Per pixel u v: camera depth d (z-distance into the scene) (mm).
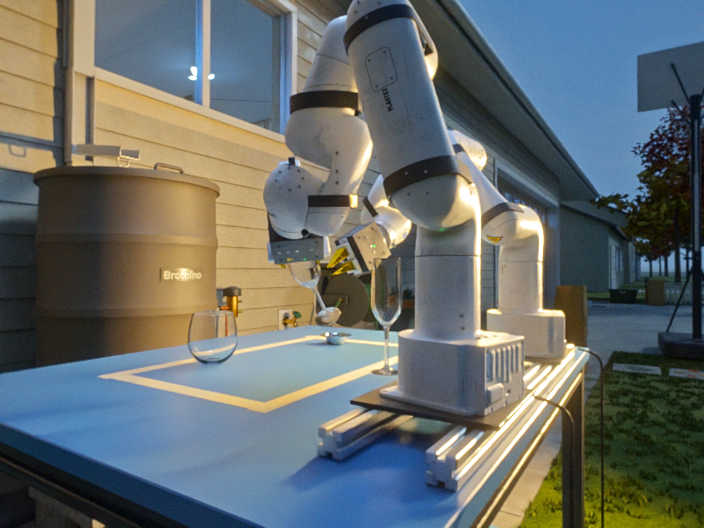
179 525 415
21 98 1705
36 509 1582
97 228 1354
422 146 470
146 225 1398
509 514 1795
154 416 613
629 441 2573
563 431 1151
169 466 457
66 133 1810
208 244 1577
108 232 1354
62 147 1820
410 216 495
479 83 5501
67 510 1392
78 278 1353
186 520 395
